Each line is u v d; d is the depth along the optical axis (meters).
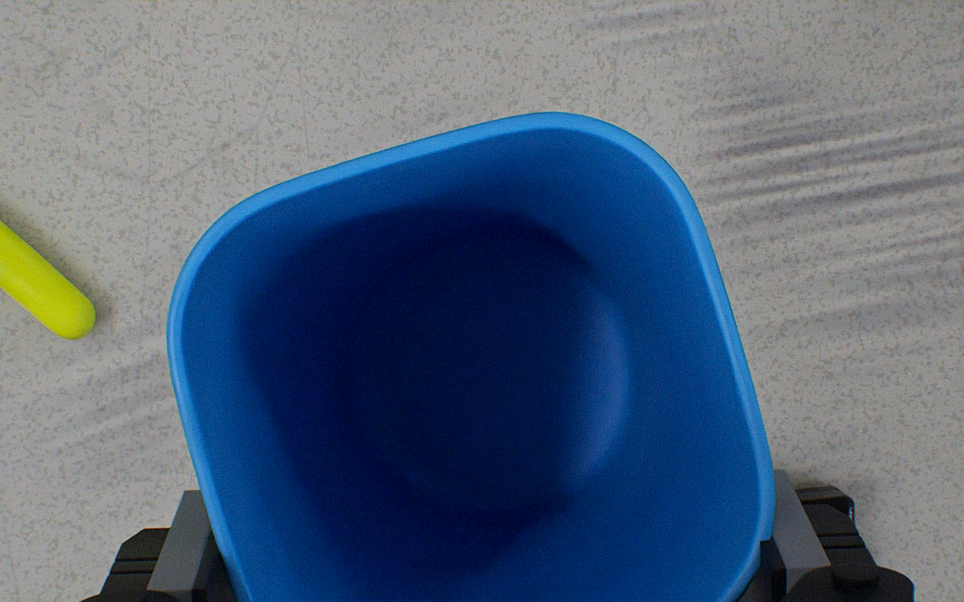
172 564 0.230
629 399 0.327
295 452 0.278
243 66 0.450
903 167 0.468
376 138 0.455
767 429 0.471
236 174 0.452
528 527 0.316
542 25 0.456
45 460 0.454
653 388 0.308
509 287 0.329
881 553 0.477
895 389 0.473
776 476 0.252
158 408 0.456
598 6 0.457
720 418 0.249
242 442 0.251
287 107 0.452
